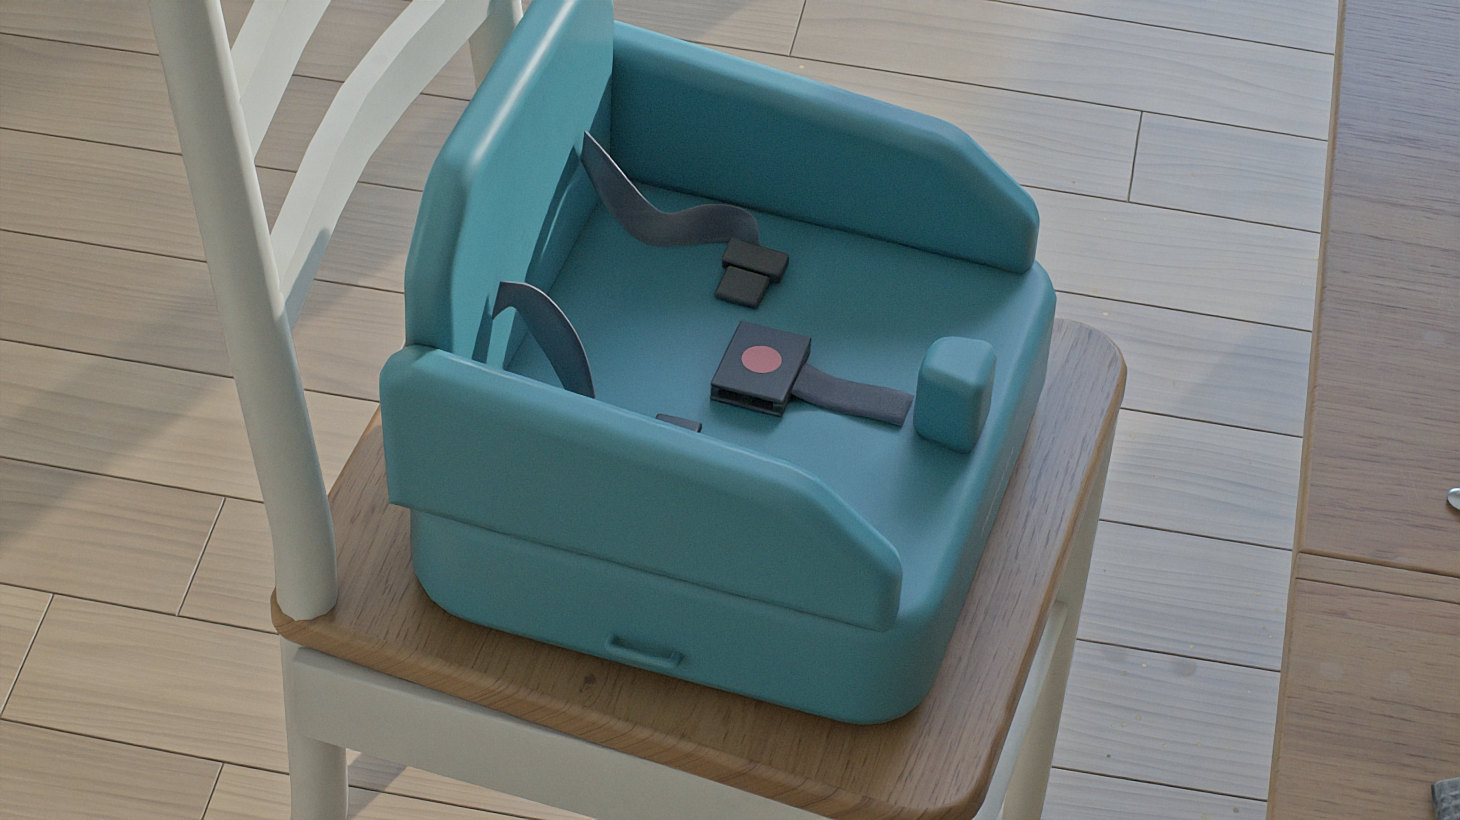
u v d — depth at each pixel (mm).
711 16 3027
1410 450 1553
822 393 1888
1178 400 2691
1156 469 2632
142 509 2548
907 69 2985
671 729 1820
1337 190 1688
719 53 1964
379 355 2685
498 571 1819
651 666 1832
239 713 2406
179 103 1640
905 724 1830
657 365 1902
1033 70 2993
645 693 1838
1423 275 1644
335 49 2968
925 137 1935
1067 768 2406
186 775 2361
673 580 1787
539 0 1846
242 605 2482
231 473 2581
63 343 2677
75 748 2373
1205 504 2607
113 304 2714
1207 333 2751
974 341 1856
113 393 2639
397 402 1758
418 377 1748
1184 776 2405
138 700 2409
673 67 1953
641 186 2015
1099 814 2376
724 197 2001
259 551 2523
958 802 1793
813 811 1807
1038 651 2156
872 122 1938
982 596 1902
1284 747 1417
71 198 2807
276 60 1718
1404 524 1517
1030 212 1954
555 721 1837
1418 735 1425
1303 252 2831
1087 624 2509
